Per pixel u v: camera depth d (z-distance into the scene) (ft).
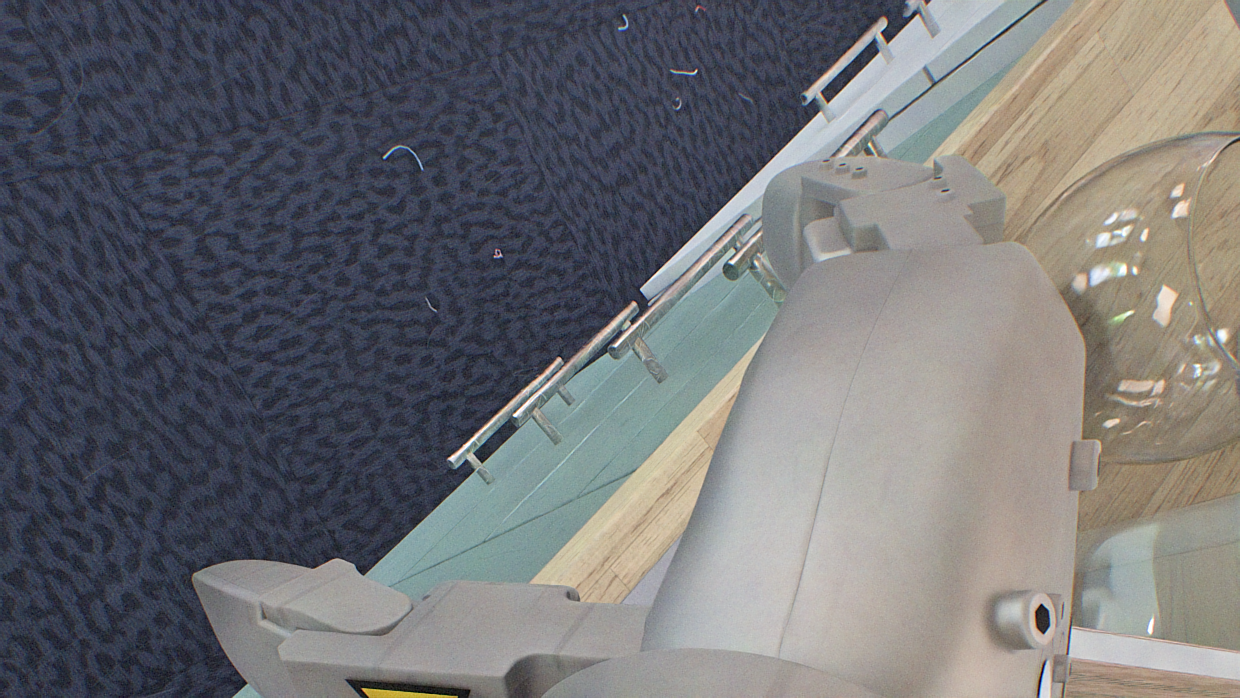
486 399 4.602
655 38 5.207
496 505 2.939
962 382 0.387
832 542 0.366
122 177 4.016
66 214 3.917
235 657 0.606
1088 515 2.059
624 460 2.117
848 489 0.374
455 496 3.947
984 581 0.359
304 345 4.256
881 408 0.388
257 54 4.298
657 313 2.582
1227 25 2.374
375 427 4.356
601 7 5.078
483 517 2.929
